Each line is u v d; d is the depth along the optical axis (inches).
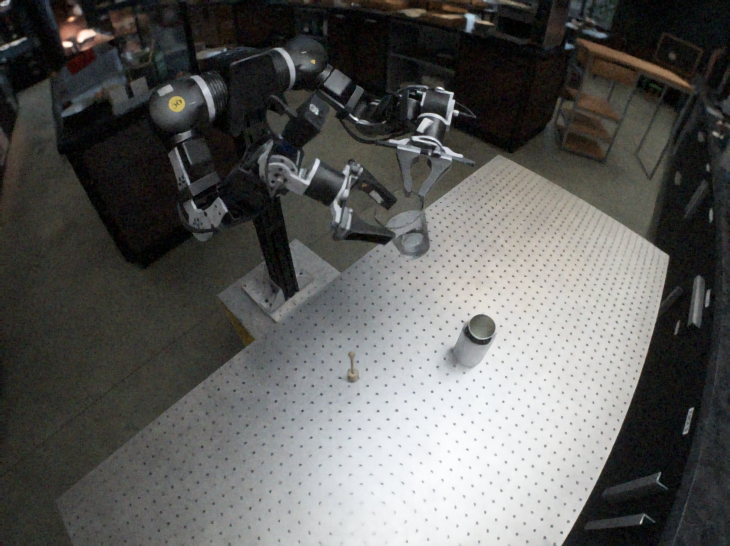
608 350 28.44
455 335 29.68
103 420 47.17
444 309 31.76
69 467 40.31
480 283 33.46
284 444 23.08
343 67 131.40
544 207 41.81
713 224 37.83
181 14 46.05
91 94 58.90
